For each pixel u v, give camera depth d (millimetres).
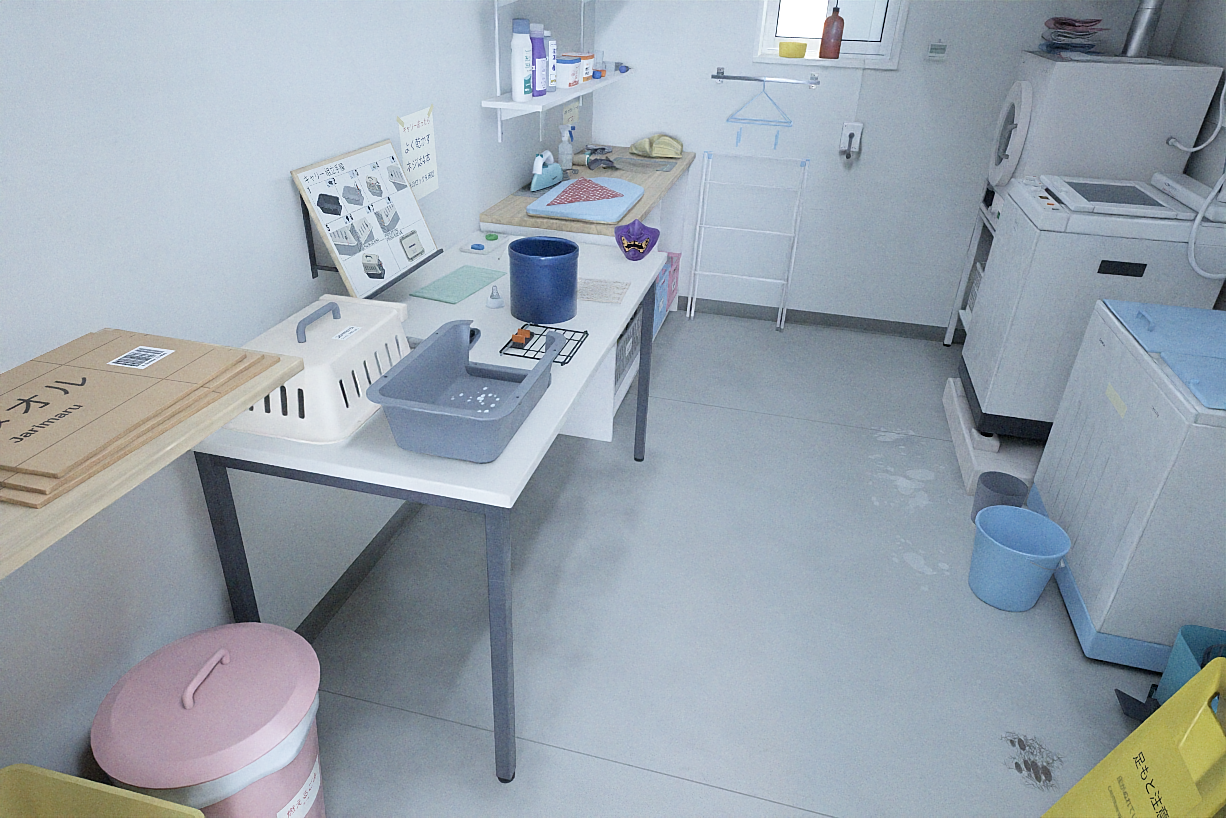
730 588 2366
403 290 2232
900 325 4132
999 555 2247
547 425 1584
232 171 1581
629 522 2636
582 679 2038
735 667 2093
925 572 2467
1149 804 1443
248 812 1377
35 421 1017
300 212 1810
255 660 1460
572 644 2143
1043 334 2738
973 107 3609
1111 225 2539
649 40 3816
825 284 4133
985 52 3504
